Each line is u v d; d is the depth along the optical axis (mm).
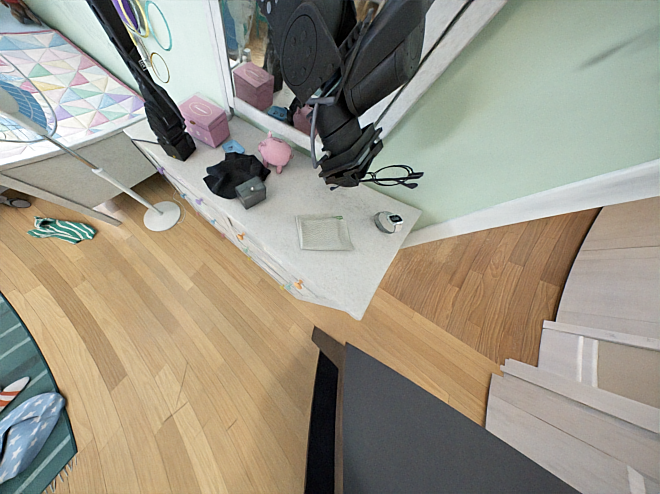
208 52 667
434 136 411
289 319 1079
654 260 1108
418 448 546
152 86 449
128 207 1495
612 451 781
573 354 1001
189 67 795
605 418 841
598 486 766
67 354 1056
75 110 1216
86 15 1172
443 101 375
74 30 1468
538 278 1201
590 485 771
